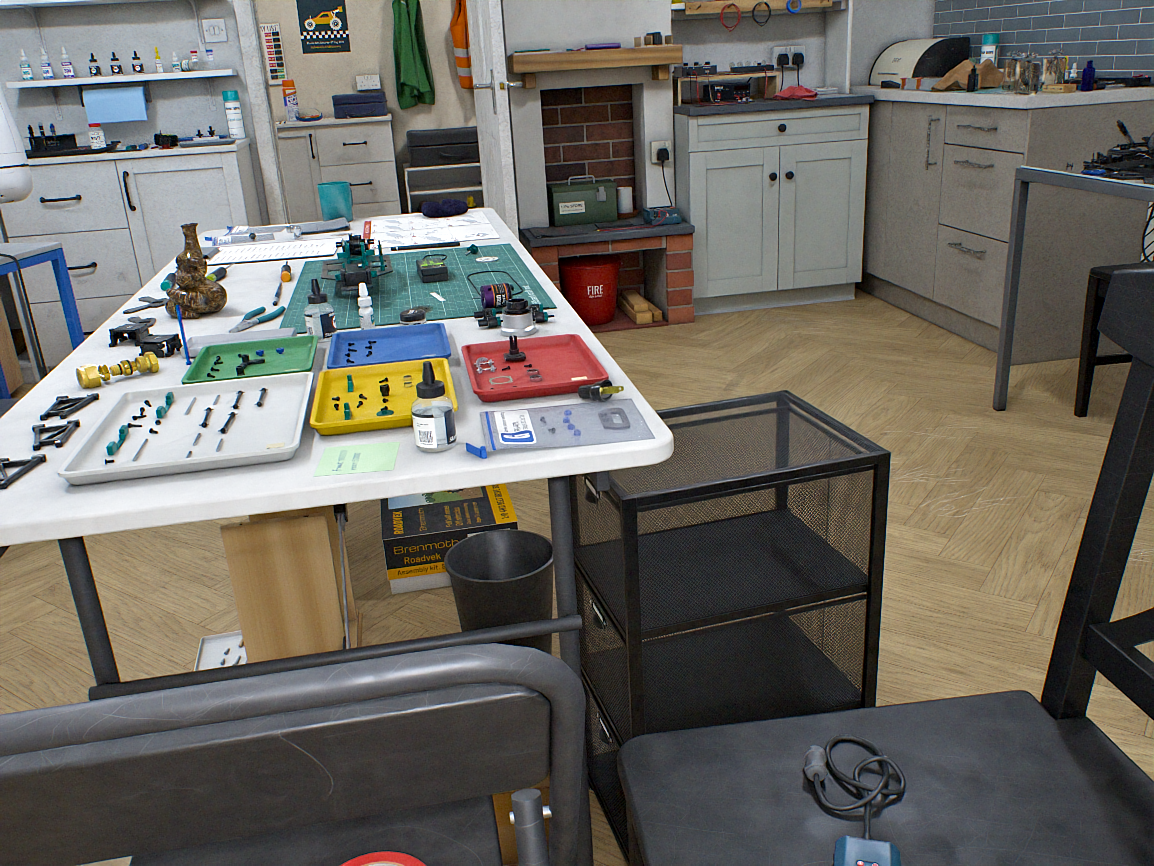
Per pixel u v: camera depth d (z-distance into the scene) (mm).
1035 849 843
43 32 3908
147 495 927
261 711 526
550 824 717
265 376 1212
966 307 3684
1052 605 2026
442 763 618
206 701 520
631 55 3941
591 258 4234
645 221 4245
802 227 4291
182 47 4014
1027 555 2224
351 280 1584
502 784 654
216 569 2382
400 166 6617
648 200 4334
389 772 613
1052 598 2050
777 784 934
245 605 1754
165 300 1733
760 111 4079
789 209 4244
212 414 1128
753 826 886
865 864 803
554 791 670
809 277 4368
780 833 876
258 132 4162
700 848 865
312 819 638
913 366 3542
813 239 4319
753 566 1236
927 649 1905
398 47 6263
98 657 1122
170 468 965
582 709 596
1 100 2591
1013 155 3298
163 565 2418
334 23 6250
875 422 3047
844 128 4175
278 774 589
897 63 4330
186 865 887
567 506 1168
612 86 4345
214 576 2349
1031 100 3162
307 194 6175
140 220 3813
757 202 4216
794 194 4226
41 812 568
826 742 986
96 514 896
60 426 1113
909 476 2659
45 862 611
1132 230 3391
